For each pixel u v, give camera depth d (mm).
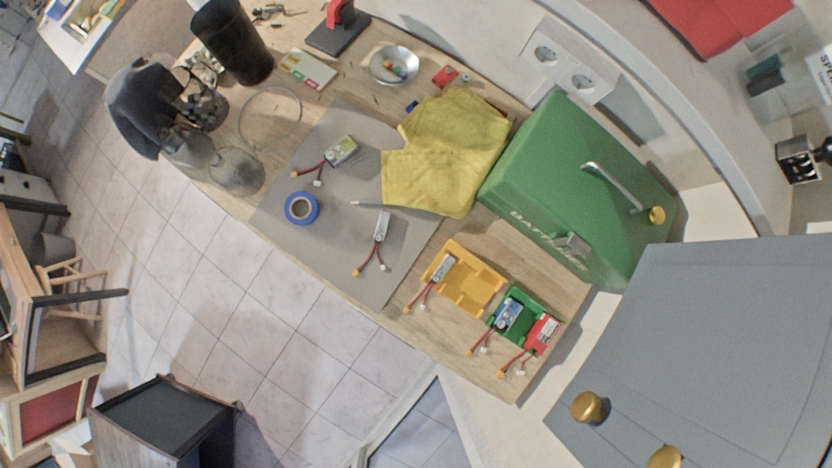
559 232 451
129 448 779
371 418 1413
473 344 579
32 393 772
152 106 498
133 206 1455
